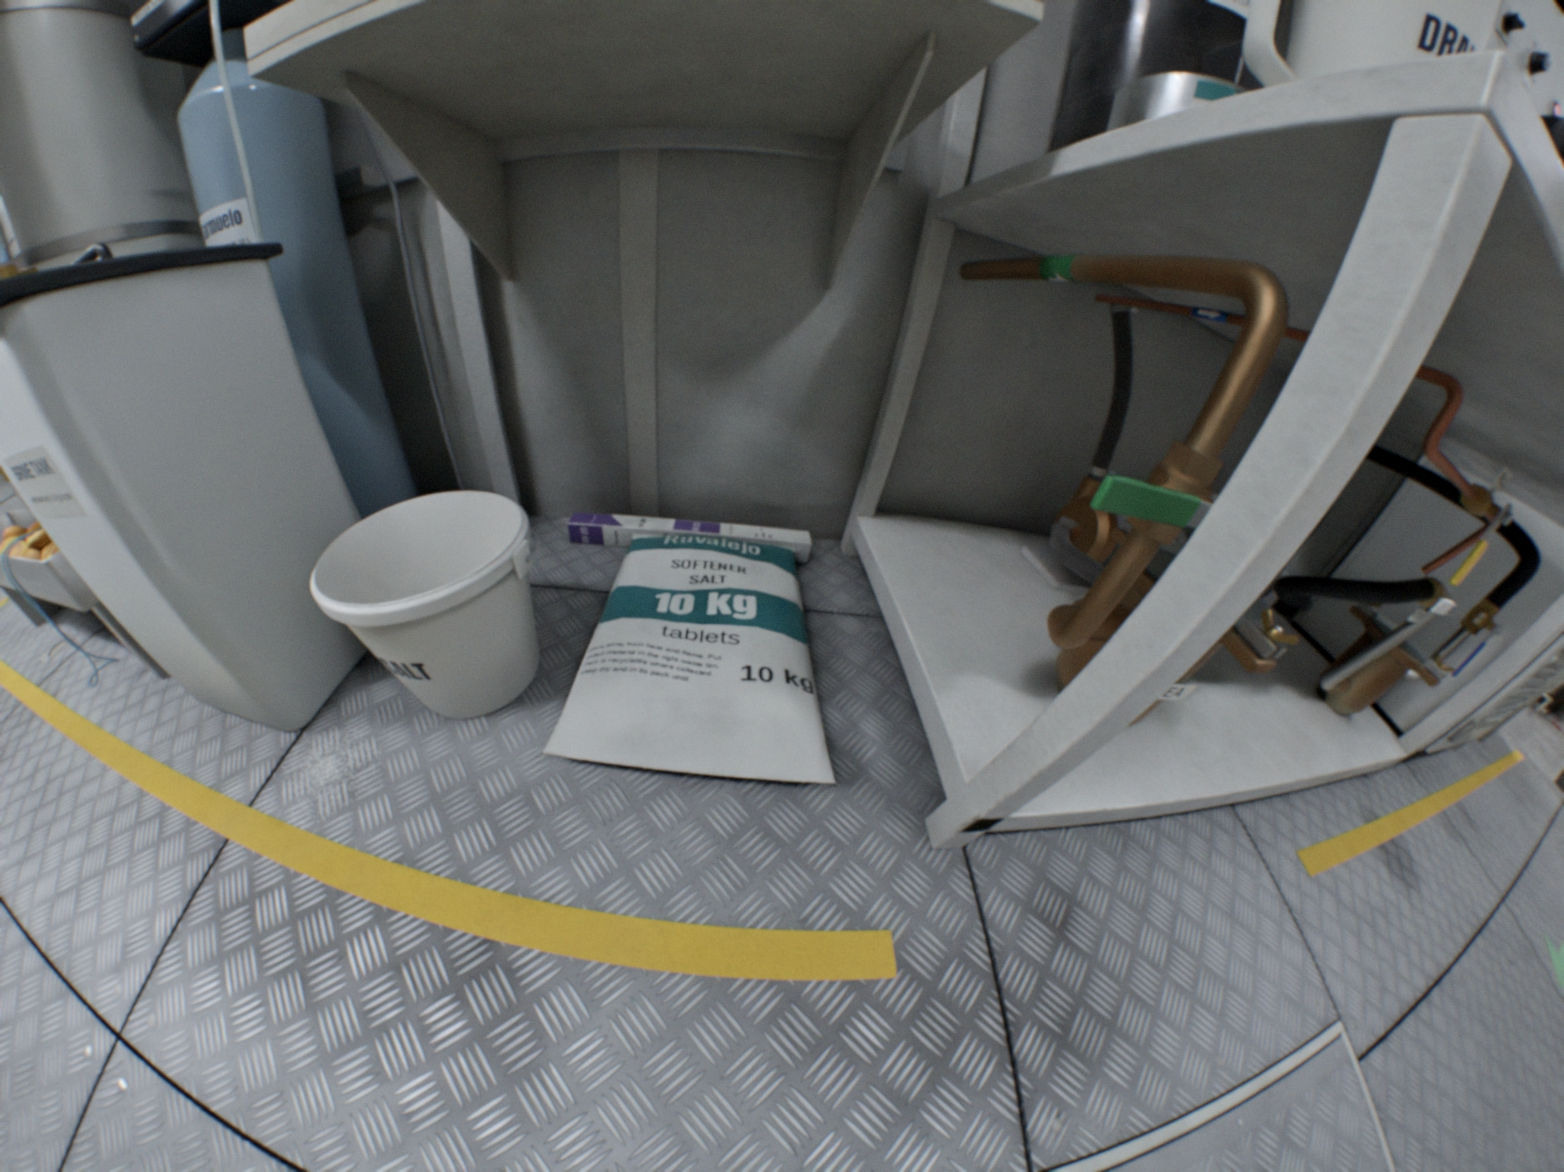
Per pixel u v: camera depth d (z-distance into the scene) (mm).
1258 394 459
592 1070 216
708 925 305
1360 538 469
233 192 257
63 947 145
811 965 280
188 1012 166
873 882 334
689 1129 190
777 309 547
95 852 223
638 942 291
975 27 139
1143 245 252
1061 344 511
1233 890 272
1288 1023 152
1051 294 466
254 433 305
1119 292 436
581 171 431
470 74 225
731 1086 214
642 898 319
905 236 457
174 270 180
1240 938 232
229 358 258
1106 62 160
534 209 465
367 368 515
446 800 368
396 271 513
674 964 279
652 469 738
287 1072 165
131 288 153
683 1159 174
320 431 389
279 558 359
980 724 370
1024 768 255
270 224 305
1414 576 311
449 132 308
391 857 316
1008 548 661
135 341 171
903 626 488
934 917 306
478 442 722
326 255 383
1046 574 585
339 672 458
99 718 340
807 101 294
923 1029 237
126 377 172
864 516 706
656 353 603
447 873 315
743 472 731
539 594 628
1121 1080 175
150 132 187
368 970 241
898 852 355
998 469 670
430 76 214
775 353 591
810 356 588
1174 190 144
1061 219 276
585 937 290
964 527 709
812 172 418
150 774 309
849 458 694
